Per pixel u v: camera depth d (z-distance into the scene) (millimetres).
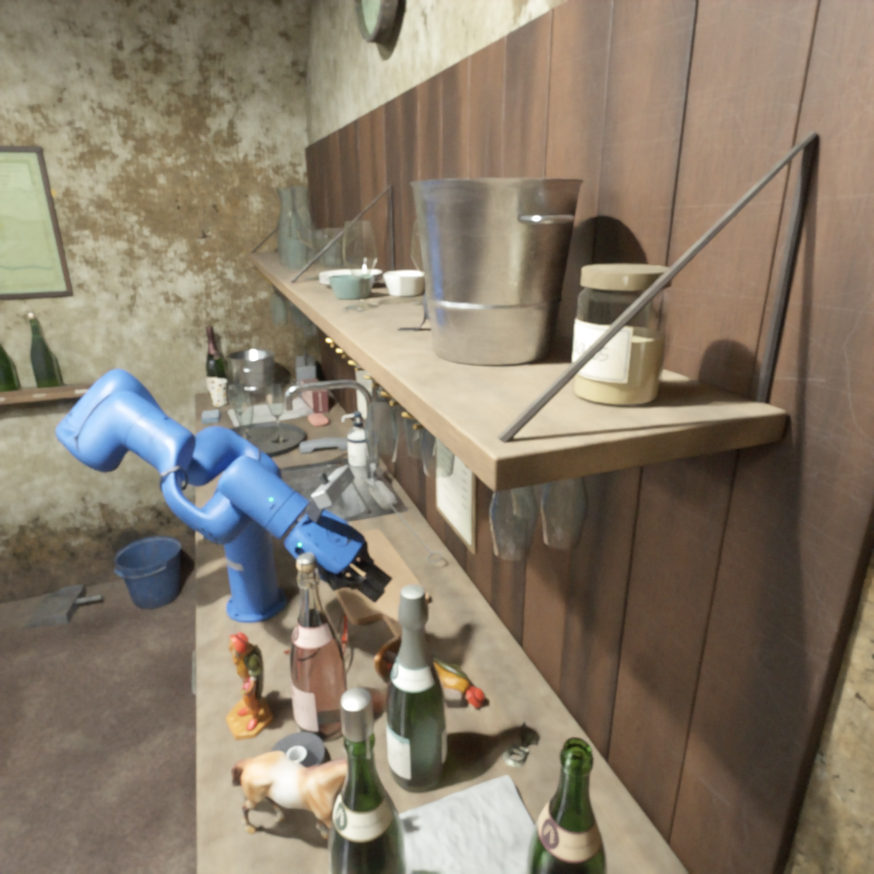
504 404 582
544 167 891
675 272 492
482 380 663
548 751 959
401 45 1428
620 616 859
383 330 939
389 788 900
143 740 2109
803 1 496
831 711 582
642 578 801
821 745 598
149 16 2175
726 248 602
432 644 1196
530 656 1162
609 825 843
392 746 880
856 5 458
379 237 1747
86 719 2200
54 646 2570
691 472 689
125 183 2499
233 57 2391
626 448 501
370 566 991
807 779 612
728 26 566
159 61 2325
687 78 620
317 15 2240
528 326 703
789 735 608
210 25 2259
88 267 2546
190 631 2653
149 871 1692
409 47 1387
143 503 2949
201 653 1178
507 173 994
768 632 615
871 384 485
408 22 1371
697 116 614
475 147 1094
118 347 2686
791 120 520
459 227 657
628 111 706
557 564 1013
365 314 1082
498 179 622
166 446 1010
